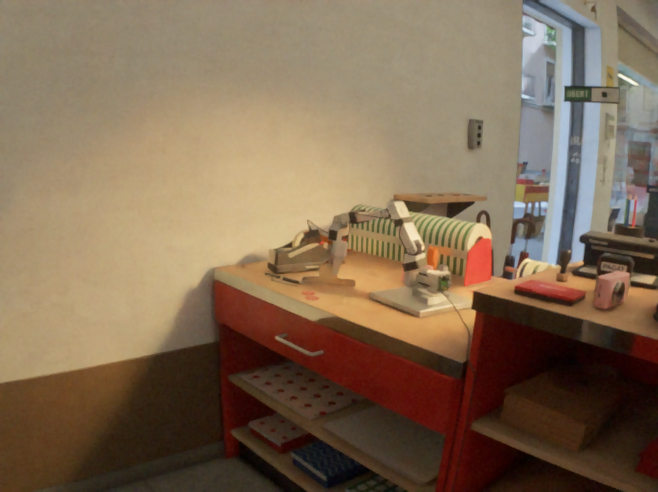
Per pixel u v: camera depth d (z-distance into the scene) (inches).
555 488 38.79
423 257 52.05
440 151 87.25
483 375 38.19
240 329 60.10
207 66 57.95
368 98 74.68
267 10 60.99
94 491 58.04
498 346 38.66
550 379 40.68
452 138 88.65
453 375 38.24
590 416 34.12
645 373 44.55
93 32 48.45
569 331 30.83
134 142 54.62
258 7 60.10
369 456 49.59
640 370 44.95
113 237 55.41
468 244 58.72
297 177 69.72
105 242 54.92
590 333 29.73
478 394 38.40
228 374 67.05
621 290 31.78
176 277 61.46
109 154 53.10
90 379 56.03
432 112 84.08
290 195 69.62
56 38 46.10
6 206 47.01
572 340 48.68
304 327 50.86
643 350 27.12
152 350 61.18
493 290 36.19
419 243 51.80
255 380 65.35
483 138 94.53
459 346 40.66
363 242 71.28
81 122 50.26
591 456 32.90
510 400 38.10
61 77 47.63
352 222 53.48
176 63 55.44
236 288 60.03
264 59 62.51
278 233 69.68
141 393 60.67
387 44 74.80
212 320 65.88
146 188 56.74
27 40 44.20
